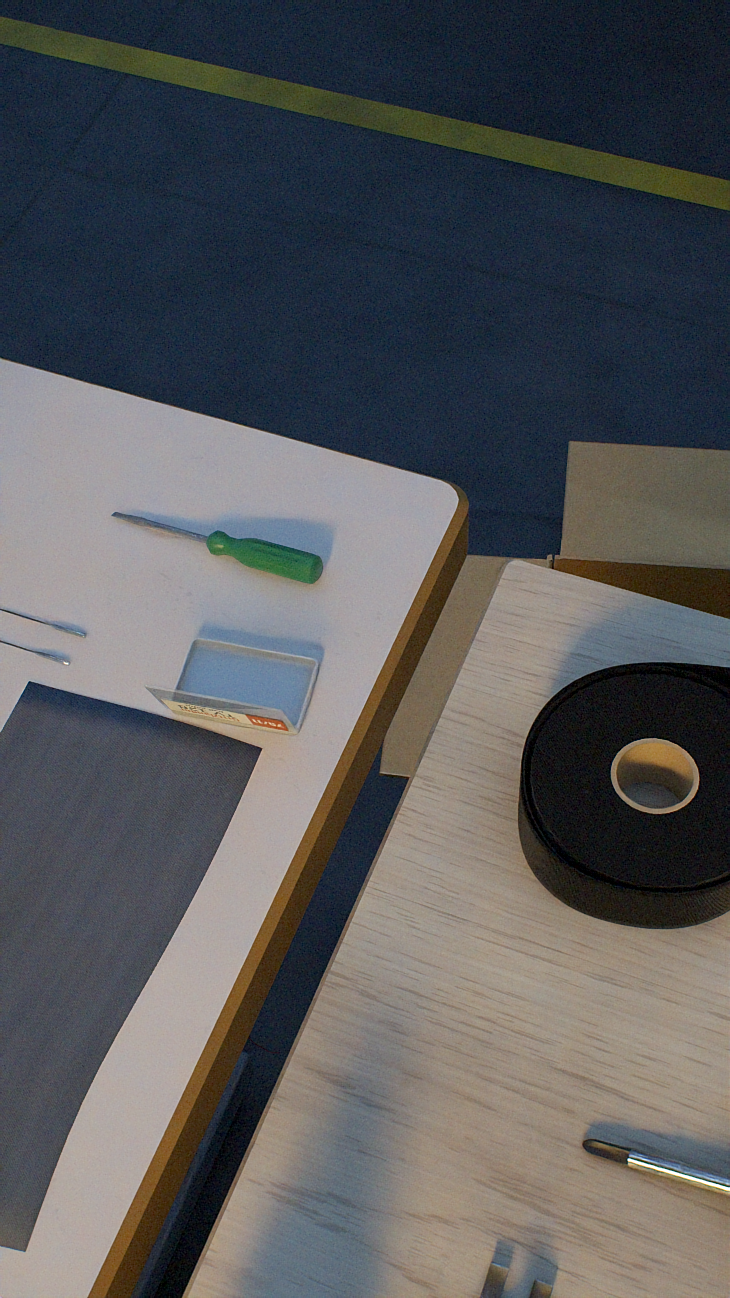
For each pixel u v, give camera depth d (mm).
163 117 2087
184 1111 573
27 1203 554
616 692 645
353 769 657
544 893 629
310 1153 576
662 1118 579
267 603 691
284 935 629
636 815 614
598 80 2098
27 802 641
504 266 1915
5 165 2045
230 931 608
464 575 1389
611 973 610
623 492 1428
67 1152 564
